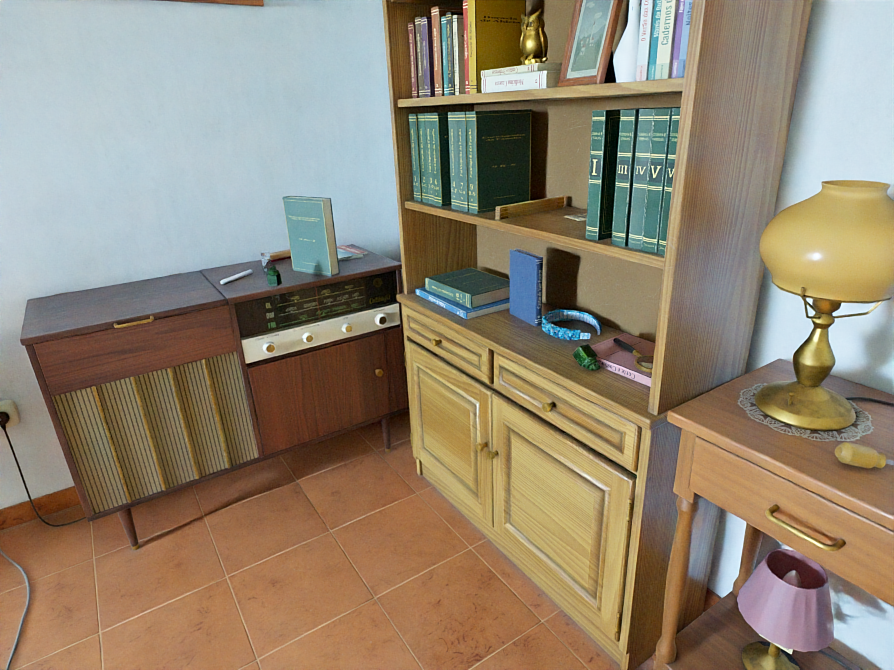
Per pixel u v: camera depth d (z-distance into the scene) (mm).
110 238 1834
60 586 1666
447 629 1475
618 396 1138
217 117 1902
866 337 1018
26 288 1750
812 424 881
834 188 792
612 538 1224
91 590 1647
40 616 1567
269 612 1548
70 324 1502
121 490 1673
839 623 1192
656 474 1127
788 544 836
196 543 1812
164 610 1569
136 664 1416
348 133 2168
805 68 996
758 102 945
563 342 1407
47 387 1480
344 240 2291
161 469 1721
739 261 1062
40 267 1754
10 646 1480
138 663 1419
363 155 2228
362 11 2062
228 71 1880
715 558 1427
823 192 814
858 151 959
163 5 1729
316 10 1975
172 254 1951
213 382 1730
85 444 1580
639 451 1111
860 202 771
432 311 1663
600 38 1087
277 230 2128
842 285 775
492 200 1480
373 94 2177
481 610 1527
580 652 1398
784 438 870
